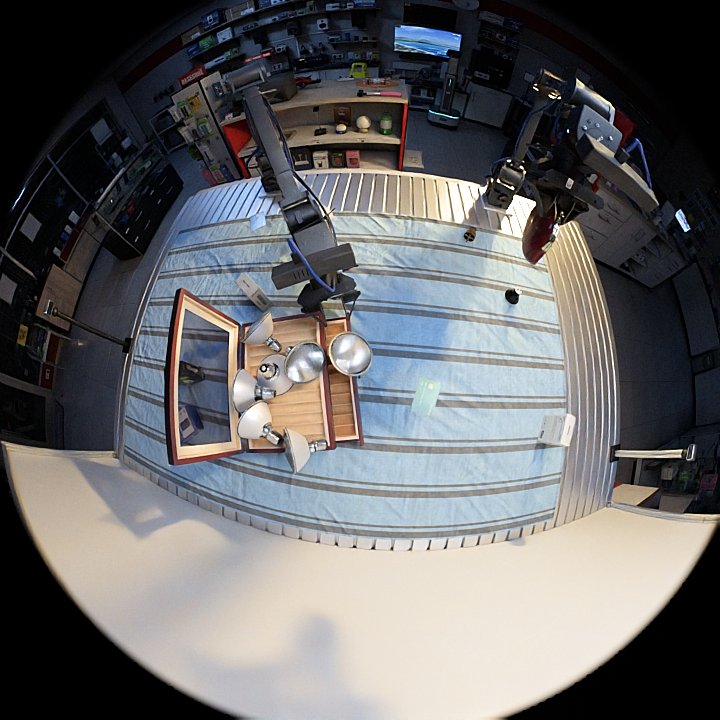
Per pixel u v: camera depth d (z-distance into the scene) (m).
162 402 0.555
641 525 0.219
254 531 0.456
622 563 0.144
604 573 0.156
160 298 0.648
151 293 0.657
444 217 0.705
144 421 0.537
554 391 0.557
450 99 1.806
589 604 0.102
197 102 0.681
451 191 0.744
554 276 0.654
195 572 0.221
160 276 0.674
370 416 0.552
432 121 2.215
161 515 0.346
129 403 0.550
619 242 1.268
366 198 0.728
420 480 0.511
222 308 0.628
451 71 1.377
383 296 0.628
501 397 0.557
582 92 0.078
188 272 0.669
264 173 0.642
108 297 1.704
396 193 0.735
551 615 0.130
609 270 1.719
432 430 0.541
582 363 0.576
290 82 0.782
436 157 2.053
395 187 0.744
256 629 0.146
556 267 0.664
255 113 0.273
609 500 0.445
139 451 0.510
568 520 0.449
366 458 0.527
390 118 1.035
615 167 0.093
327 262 0.322
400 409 0.555
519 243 0.684
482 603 0.229
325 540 0.472
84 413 1.339
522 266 0.658
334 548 0.455
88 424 1.310
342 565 0.384
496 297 0.628
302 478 0.514
